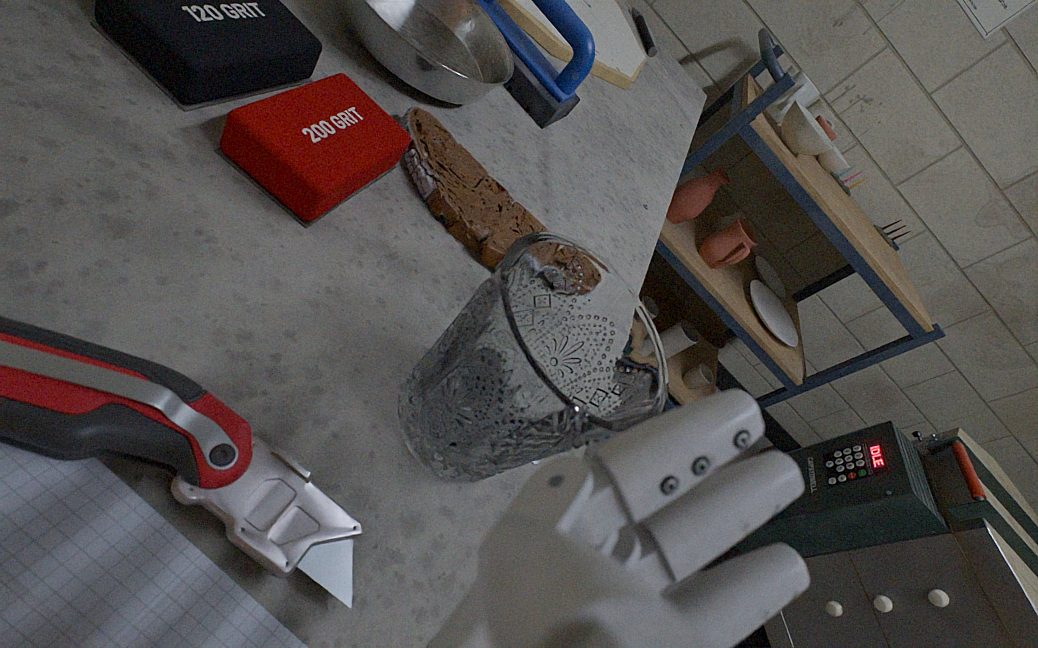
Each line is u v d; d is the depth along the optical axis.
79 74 0.213
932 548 1.121
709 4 1.532
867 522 1.179
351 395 0.218
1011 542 1.086
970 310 1.755
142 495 0.157
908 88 1.473
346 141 0.255
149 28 0.216
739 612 0.094
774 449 2.220
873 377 2.030
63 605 0.134
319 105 0.256
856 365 1.389
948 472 1.200
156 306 0.186
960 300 1.748
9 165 0.179
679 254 1.394
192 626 0.148
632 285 0.436
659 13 1.592
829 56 1.498
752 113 1.134
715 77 1.636
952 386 1.932
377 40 0.327
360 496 0.199
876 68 1.474
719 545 0.092
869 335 1.937
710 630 0.093
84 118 0.205
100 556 0.144
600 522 0.081
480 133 0.401
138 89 0.227
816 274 1.879
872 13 1.409
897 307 1.260
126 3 0.214
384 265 0.267
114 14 0.219
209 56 0.226
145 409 0.150
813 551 1.302
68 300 0.170
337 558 0.174
